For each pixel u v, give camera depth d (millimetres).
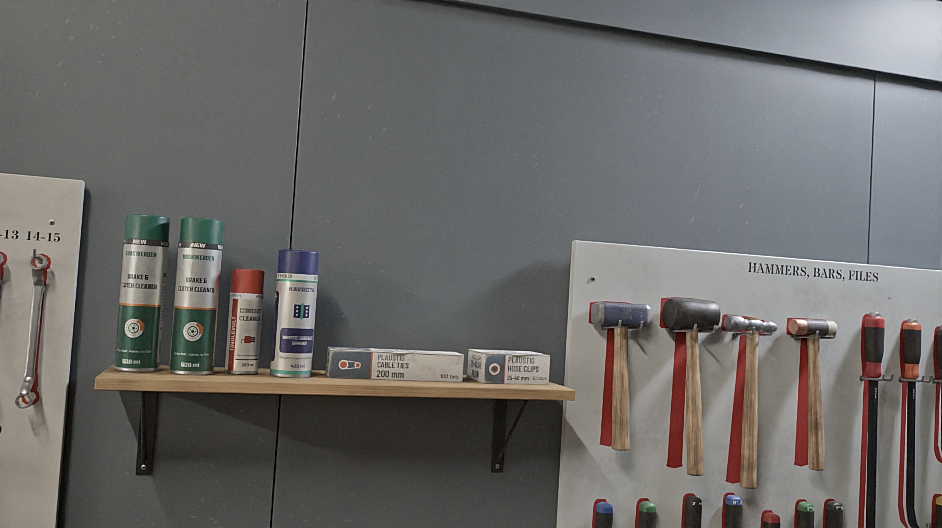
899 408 1768
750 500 1655
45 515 1286
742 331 1659
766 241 1716
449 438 1508
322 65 1458
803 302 1703
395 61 1496
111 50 1358
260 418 1412
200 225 1257
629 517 1577
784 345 1687
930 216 1843
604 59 1618
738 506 1615
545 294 1570
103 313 1345
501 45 1557
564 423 1548
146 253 1252
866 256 1789
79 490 1328
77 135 1340
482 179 1539
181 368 1246
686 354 1620
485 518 1525
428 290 1504
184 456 1375
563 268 1582
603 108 1615
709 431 1632
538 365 1416
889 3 1804
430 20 1517
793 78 1746
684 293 1623
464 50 1535
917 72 1822
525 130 1566
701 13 1666
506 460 1539
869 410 1722
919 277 1792
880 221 1802
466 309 1524
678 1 1651
